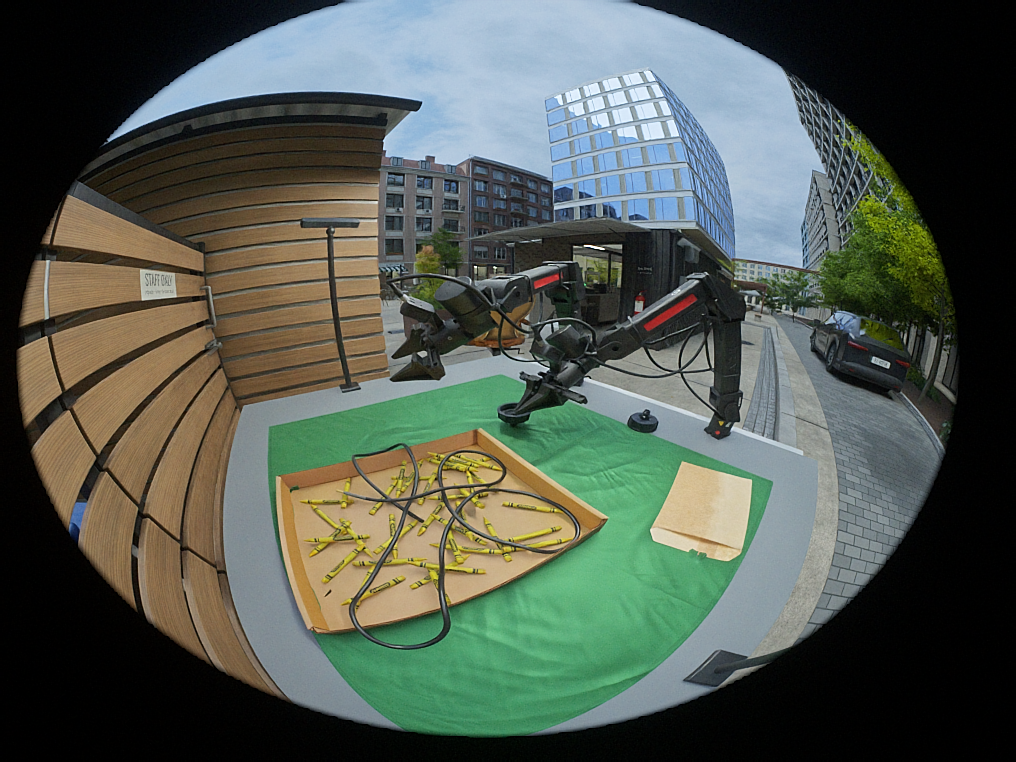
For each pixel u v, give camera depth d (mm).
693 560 209
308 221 551
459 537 303
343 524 290
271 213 811
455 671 85
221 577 192
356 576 215
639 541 270
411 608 178
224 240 731
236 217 719
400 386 842
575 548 276
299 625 110
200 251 647
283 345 1063
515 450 519
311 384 1214
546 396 509
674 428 560
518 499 380
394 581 212
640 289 3952
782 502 248
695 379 2749
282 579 177
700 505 307
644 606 157
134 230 177
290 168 761
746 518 248
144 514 129
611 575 220
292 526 269
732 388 447
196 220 598
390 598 189
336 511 329
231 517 256
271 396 1084
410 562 238
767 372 2870
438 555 269
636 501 353
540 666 91
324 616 137
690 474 391
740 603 99
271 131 567
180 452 340
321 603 157
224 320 858
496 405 717
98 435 102
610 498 369
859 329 1772
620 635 120
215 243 709
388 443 534
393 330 5438
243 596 119
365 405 704
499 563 257
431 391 805
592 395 768
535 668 88
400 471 424
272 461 427
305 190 850
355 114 790
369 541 280
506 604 192
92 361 118
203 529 261
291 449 477
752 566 154
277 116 522
